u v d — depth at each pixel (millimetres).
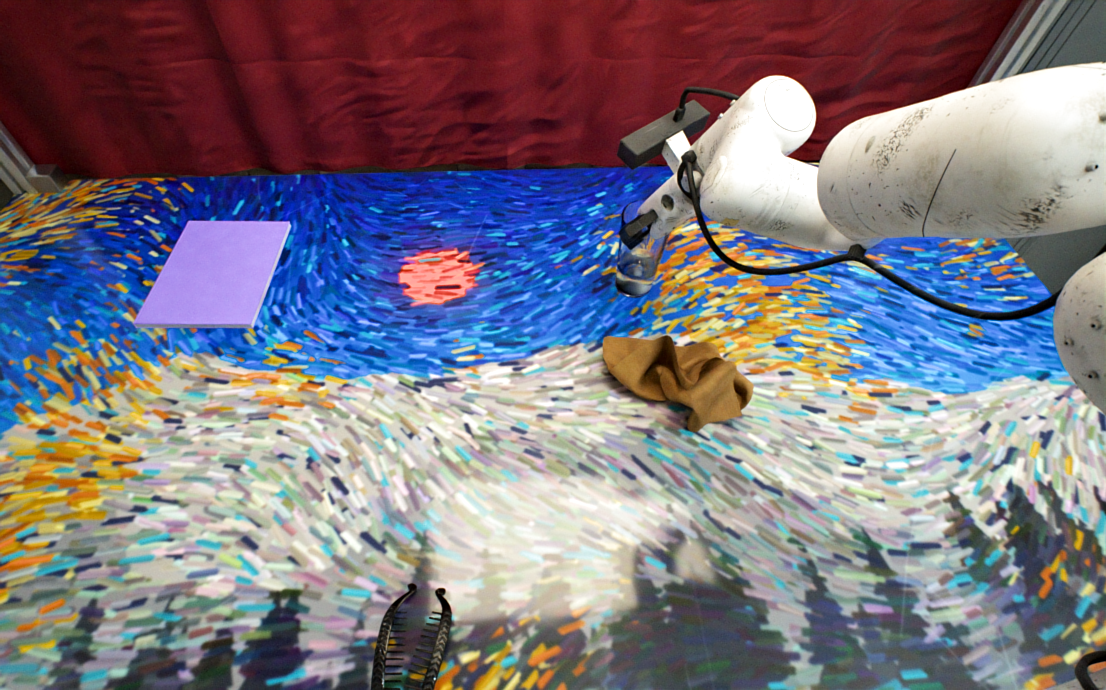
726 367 734
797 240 553
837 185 388
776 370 825
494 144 1061
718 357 768
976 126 289
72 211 991
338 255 944
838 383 815
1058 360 852
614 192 1067
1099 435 774
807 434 762
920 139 322
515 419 763
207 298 864
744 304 903
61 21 850
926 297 470
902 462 741
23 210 989
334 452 726
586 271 938
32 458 709
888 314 899
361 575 635
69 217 981
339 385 788
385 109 994
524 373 809
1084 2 969
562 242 979
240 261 914
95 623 598
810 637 610
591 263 950
